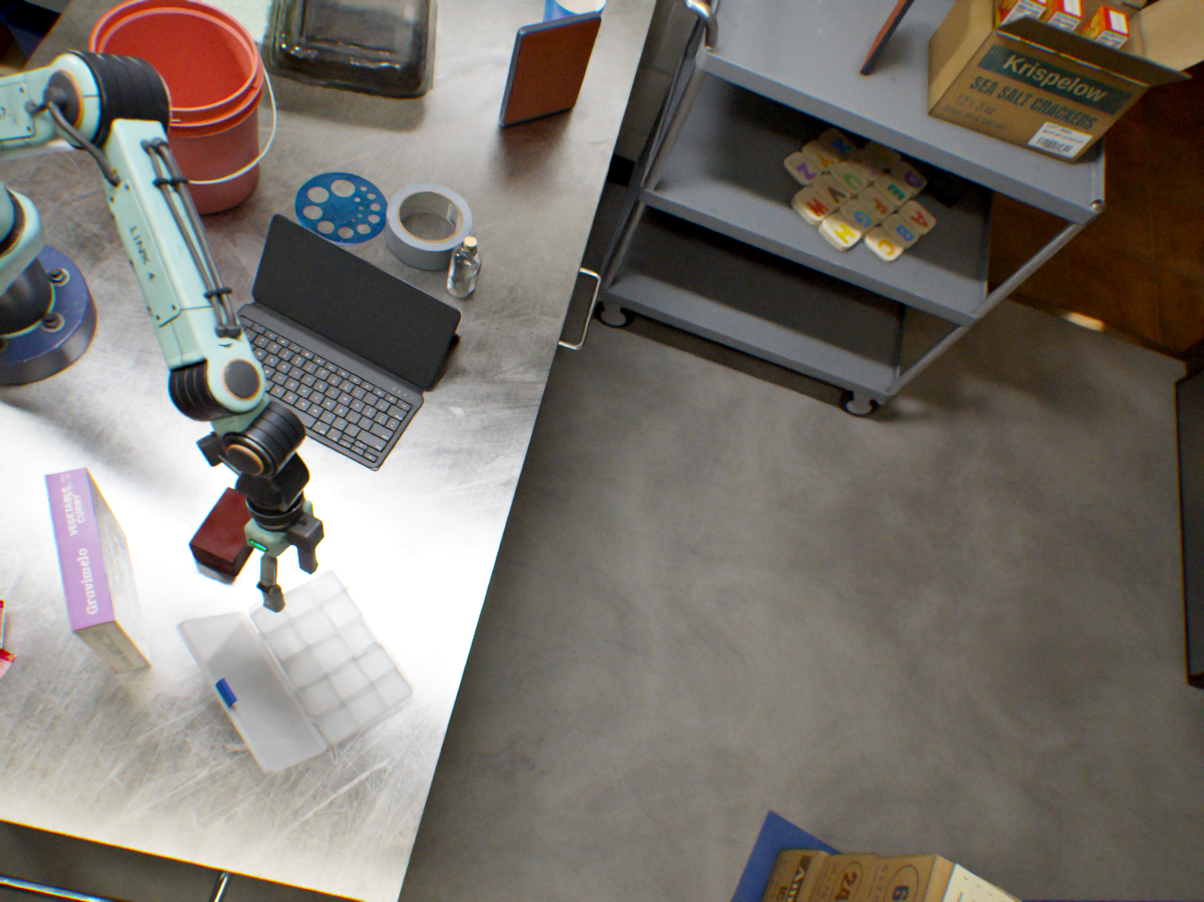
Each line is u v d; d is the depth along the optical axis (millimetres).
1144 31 1665
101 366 1102
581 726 1980
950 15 1740
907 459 2487
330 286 1153
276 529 793
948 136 1716
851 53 1738
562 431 2248
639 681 2052
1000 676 2298
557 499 2174
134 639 909
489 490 1169
